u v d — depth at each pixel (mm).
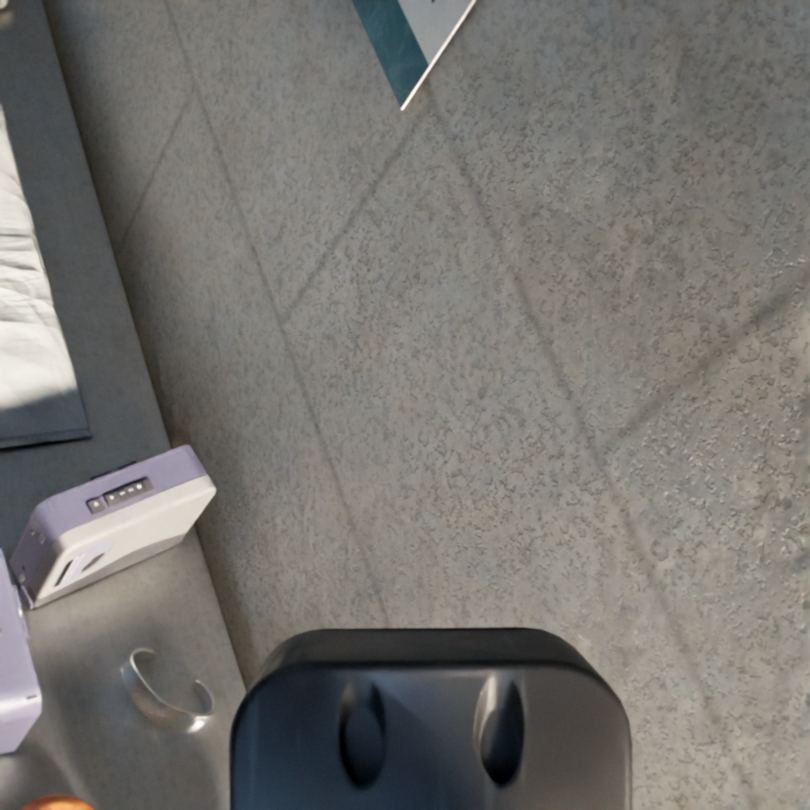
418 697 134
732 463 448
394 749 134
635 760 504
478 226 566
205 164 810
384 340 641
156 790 705
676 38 454
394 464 642
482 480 579
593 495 514
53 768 683
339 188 667
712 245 448
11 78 947
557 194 518
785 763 436
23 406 795
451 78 574
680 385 467
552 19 511
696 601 468
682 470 470
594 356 507
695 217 454
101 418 823
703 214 450
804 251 413
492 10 544
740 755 454
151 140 886
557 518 535
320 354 699
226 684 763
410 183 610
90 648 733
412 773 134
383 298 639
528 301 540
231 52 766
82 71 1002
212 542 847
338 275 675
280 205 726
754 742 448
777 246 423
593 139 497
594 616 519
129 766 705
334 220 674
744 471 444
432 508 616
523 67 530
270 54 723
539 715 134
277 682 134
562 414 527
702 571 465
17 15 988
